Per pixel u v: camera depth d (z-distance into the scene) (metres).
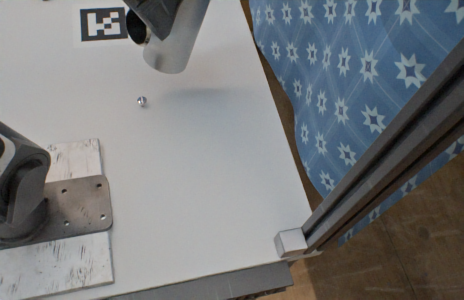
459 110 0.234
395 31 0.334
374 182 0.329
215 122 0.592
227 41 0.667
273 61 0.639
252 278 0.496
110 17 0.663
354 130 0.430
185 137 0.574
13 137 0.359
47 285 0.450
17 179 0.369
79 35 0.638
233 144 0.578
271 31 0.614
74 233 0.470
